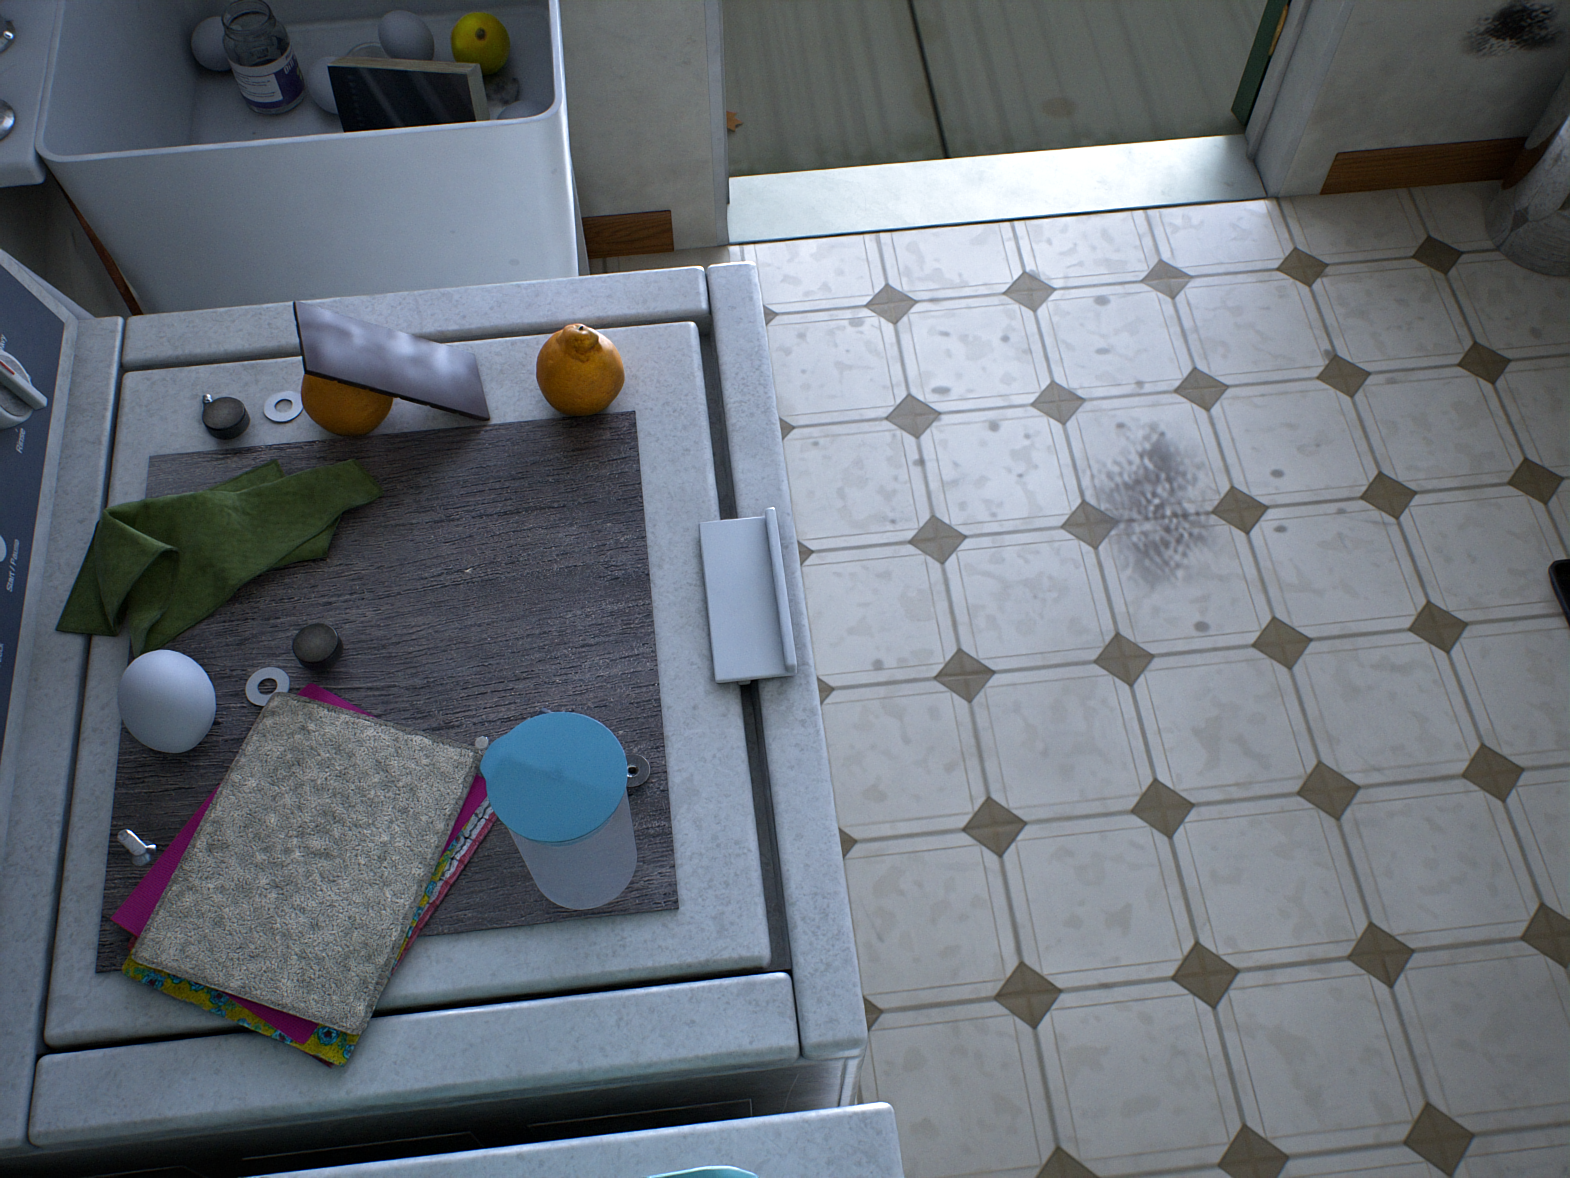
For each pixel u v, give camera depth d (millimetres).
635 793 1072
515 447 1218
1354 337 2435
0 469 1143
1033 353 2422
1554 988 1921
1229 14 2808
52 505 1197
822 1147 958
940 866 2004
